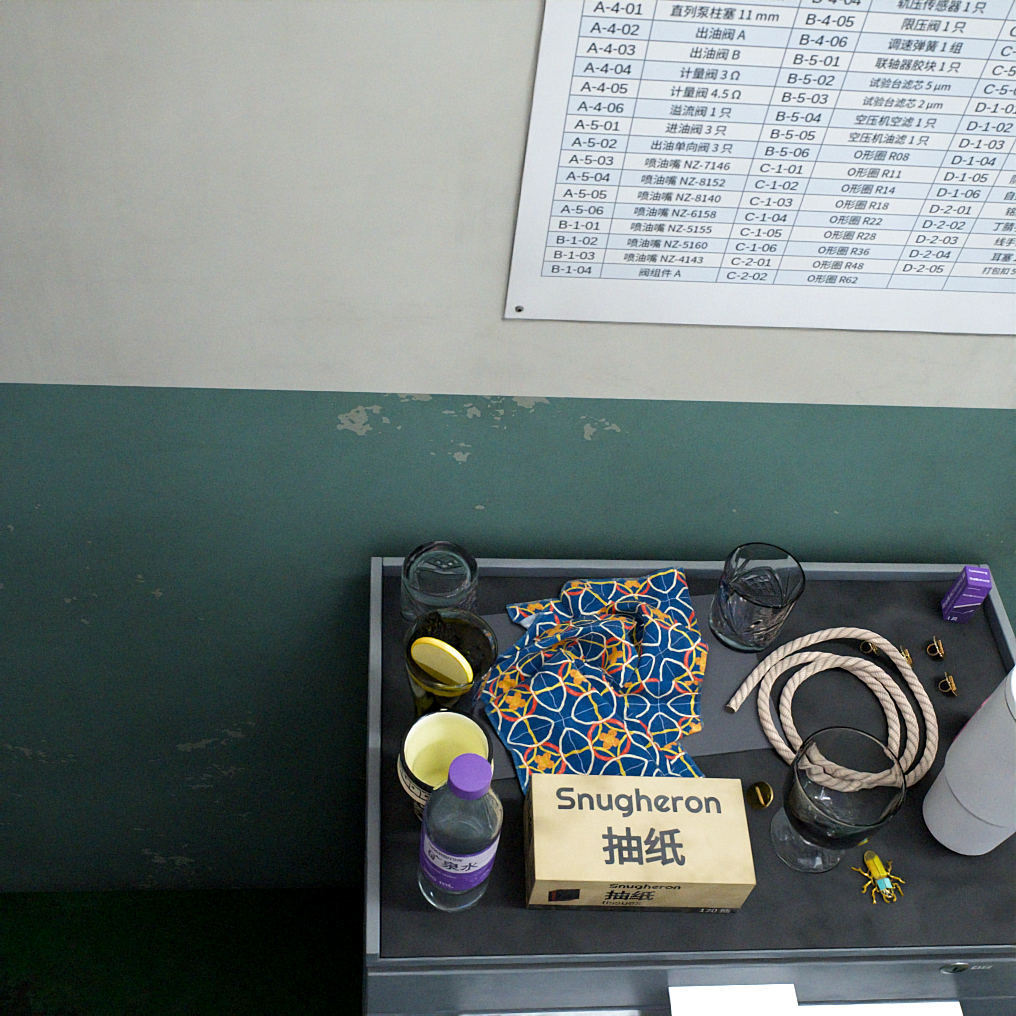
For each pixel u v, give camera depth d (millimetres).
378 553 1336
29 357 1083
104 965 1953
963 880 1153
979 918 1131
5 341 1067
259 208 971
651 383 1149
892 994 1208
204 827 1856
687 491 1279
